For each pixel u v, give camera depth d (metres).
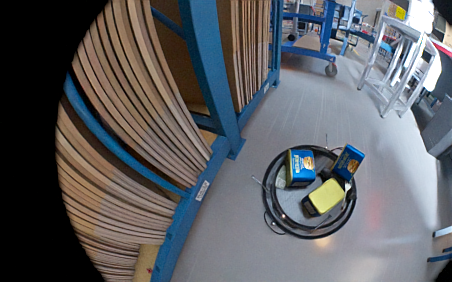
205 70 0.245
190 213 0.317
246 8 0.265
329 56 0.889
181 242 0.272
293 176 0.402
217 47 0.245
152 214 0.196
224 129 0.417
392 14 1.263
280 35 0.609
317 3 3.293
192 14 0.132
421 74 0.551
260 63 0.532
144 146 0.161
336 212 0.404
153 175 0.191
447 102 0.294
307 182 0.417
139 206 0.168
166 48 0.346
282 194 0.452
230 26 0.261
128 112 0.116
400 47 0.517
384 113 0.713
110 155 0.129
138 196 0.165
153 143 0.183
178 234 0.260
